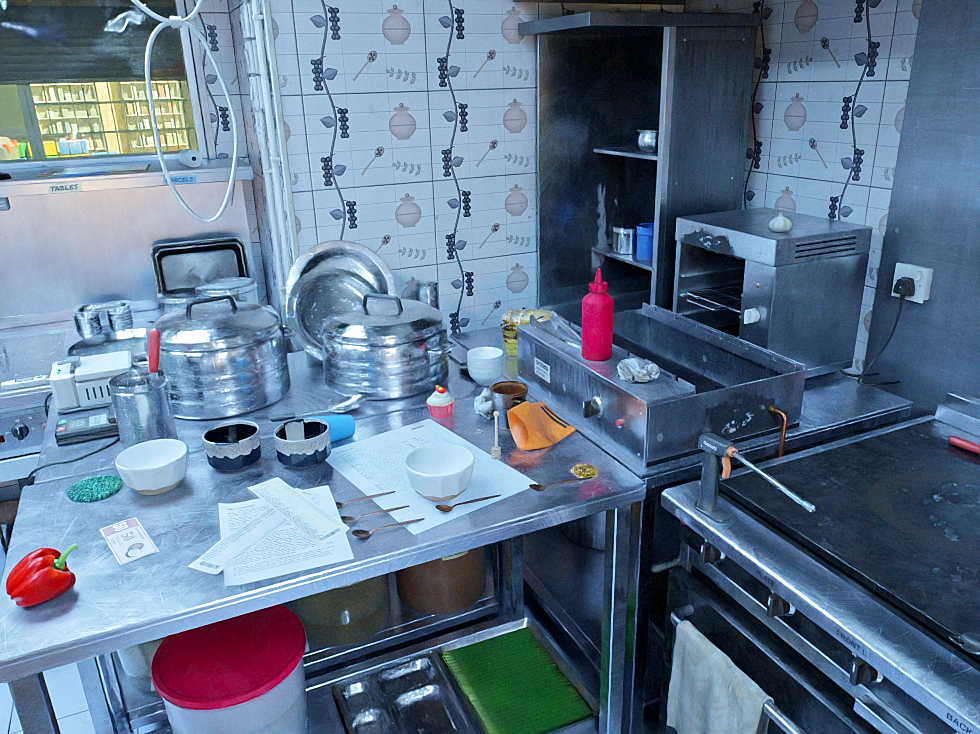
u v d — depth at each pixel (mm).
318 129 2238
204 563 1332
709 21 2175
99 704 1774
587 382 1842
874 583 1292
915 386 2054
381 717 1858
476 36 2349
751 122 2430
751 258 1978
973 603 1231
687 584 1607
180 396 1885
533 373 2107
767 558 1358
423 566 2218
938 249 1926
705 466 1471
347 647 2154
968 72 1784
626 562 1636
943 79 1841
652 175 2729
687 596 1611
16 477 2173
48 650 1143
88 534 1431
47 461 1717
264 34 2154
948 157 1862
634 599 1808
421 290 2391
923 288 1946
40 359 2351
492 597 2346
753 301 2010
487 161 2492
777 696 1402
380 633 2206
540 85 2442
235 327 1891
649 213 2775
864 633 1171
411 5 2239
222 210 2110
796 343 2034
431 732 1826
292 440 1707
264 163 2395
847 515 1483
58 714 2212
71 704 2246
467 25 2327
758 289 1985
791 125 2287
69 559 1356
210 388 1874
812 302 2011
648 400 1629
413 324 1988
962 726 1027
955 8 1786
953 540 1396
